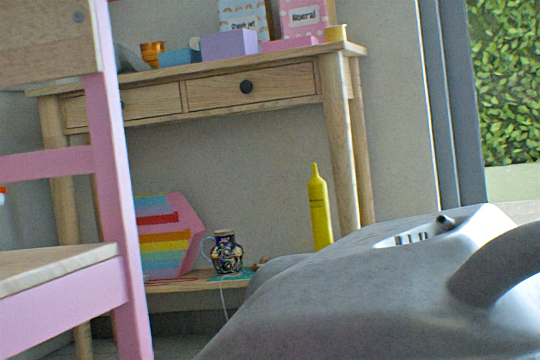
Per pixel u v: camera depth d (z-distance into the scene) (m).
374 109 2.349
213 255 2.274
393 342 1.193
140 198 2.375
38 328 0.860
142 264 2.388
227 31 2.140
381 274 1.283
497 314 1.219
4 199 2.391
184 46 2.497
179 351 2.357
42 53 1.035
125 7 2.542
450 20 2.386
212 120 2.490
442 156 2.364
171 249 2.357
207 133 2.498
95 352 2.472
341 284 1.292
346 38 2.355
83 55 1.017
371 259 1.326
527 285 1.358
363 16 2.336
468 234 1.339
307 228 2.433
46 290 0.880
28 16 1.037
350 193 2.076
